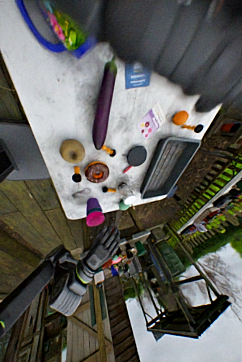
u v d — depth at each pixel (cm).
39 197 121.6
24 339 221.7
